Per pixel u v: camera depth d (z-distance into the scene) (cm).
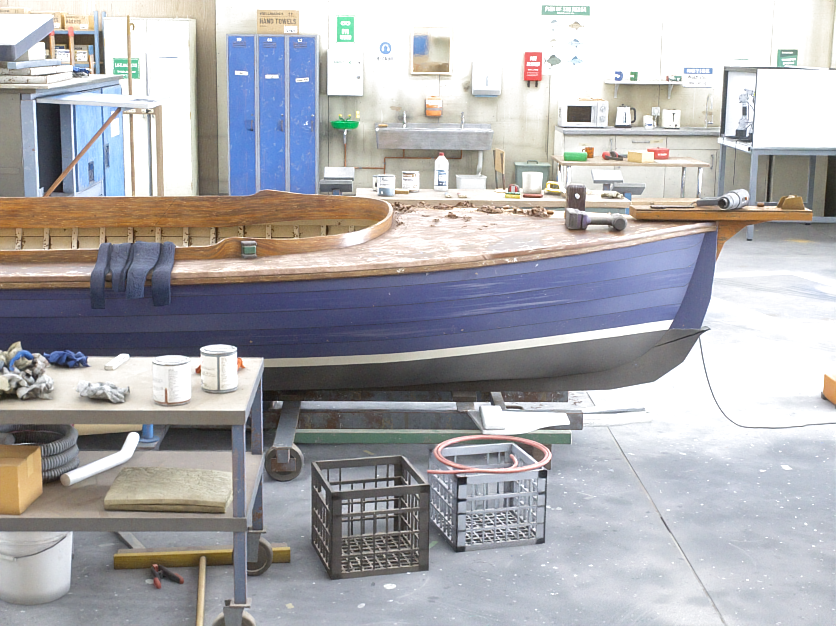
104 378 410.6
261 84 1326.6
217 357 392.6
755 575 457.5
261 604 428.7
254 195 676.3
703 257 603.5
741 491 542.7
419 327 530.8
